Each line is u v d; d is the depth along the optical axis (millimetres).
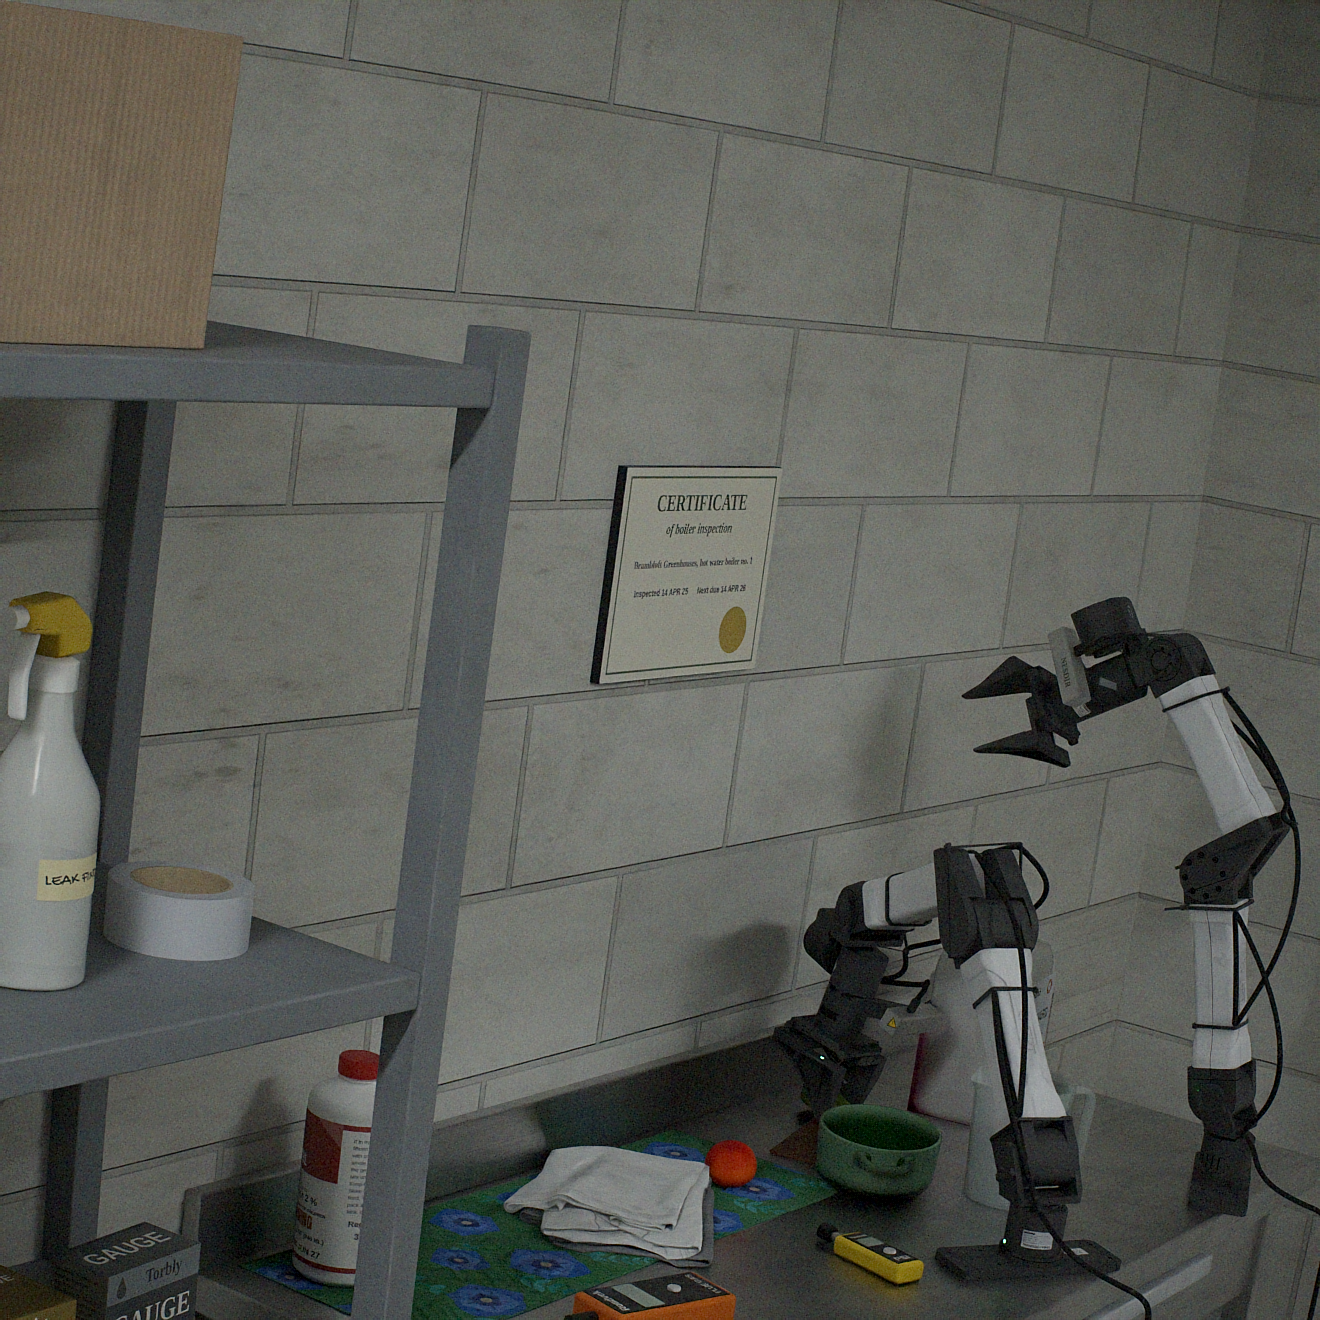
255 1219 2722
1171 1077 4314
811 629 3386
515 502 2871
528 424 2863
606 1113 3196
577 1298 2669
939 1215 3117
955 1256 2962
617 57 2858
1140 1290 3085
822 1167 3153
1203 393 4171
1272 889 4205
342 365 2015
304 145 2512
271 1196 2736
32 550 2343
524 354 2179
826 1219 3060
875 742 3566
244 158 2453
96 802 2040
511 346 2164
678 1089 3311
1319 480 4128
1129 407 3973
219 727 2578
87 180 1845
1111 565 4023
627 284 2951
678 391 3065
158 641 2490
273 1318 2602
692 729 3219
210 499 2509
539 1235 2895
